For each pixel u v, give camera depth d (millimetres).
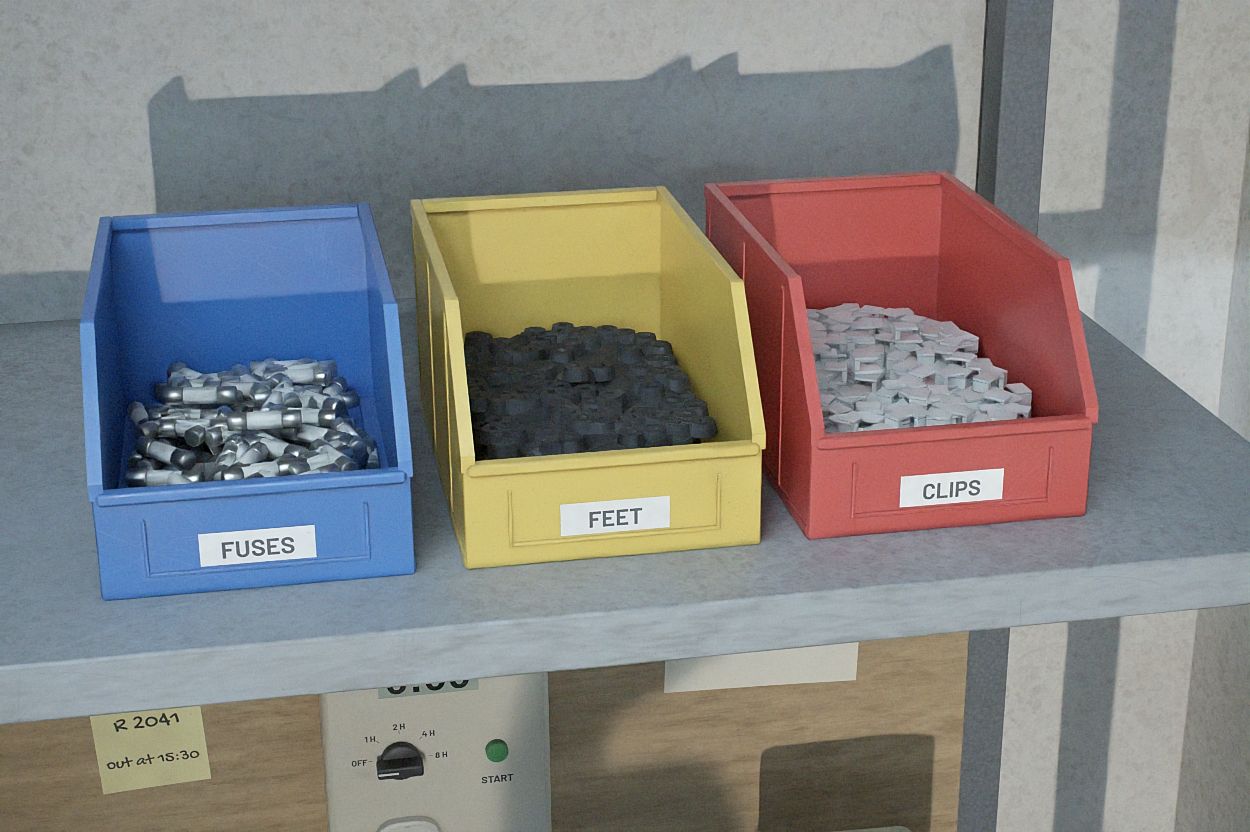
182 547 973
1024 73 1410
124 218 1145
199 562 977
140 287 1165
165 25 1332
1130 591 1015
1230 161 1514
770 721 1539
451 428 1028
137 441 1057
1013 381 1143
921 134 1460
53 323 1368
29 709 924
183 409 1093
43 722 1425
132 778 1452
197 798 1469
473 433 1065
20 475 1122
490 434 1039
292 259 1176
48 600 977
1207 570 1019
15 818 1448
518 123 1401
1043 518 1058
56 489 1103
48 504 1085
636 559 1017
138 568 972
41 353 1311
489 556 1005
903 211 1237
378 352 1126
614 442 1035
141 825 1469
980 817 1628
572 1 1378
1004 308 1148
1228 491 1092
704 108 1422
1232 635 1598
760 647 986
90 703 929
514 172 1412
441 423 1086
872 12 1420
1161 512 1067
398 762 1419
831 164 1455
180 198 1375
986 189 1453
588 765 1522
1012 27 1396
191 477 1015
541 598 976
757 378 1016
